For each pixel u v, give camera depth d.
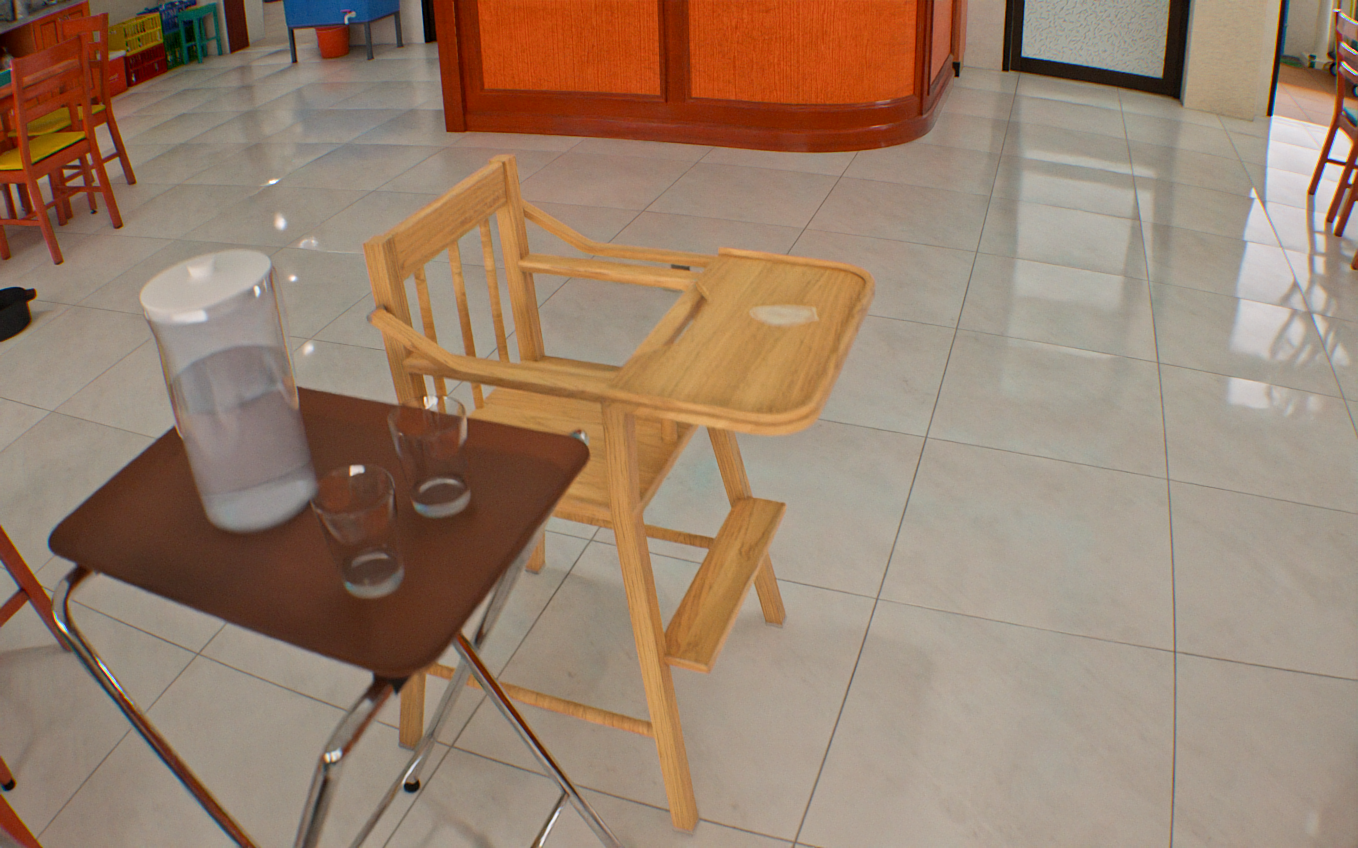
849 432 2.501
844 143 4.318
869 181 4.013
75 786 1.573
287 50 7.150
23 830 1.247
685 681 1.836
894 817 1.567
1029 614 1.948
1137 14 5.319
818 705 1.779
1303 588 1.955
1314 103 5.782
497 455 1.033
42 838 1.465
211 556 0.900
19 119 3.356
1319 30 6.812
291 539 0.922
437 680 1.840
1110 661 1.827
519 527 0.935
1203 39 5.041
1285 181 4.265
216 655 1.879
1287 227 3.743
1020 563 2.077
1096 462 2.371
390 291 1.291
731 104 4.293
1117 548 2.103
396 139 4.736
